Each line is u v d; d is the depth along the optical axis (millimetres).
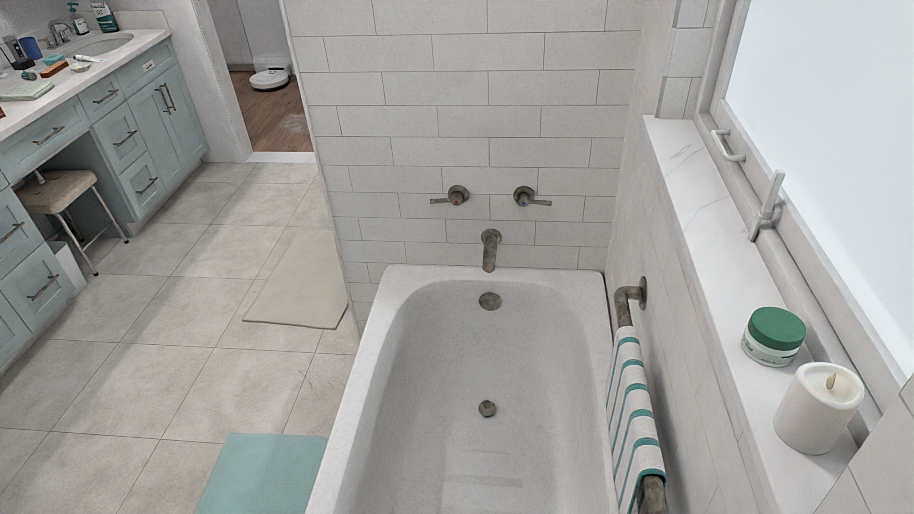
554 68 1506
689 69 1161
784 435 605
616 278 1673
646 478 936
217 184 3511
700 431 873
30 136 2349
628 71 1489
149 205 3097
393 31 1492
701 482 862
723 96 1117
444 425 1919
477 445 1853
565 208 1781
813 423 569
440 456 1829
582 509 1549
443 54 1516
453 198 1751
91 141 2719
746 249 869
